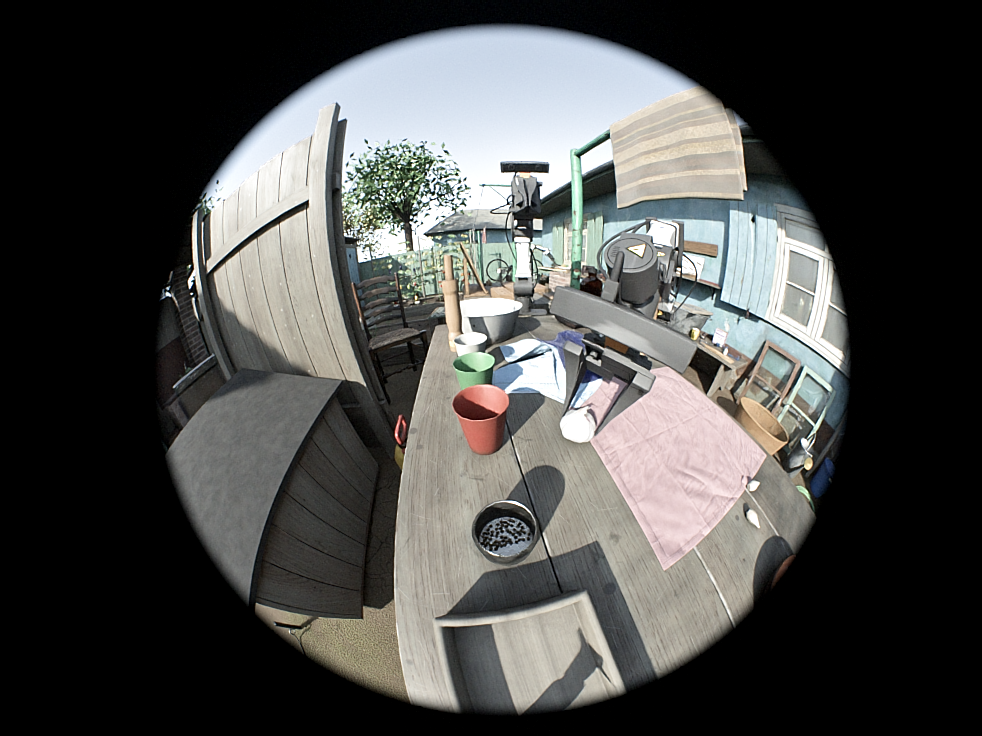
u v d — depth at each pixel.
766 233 0.502
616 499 0.187
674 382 0.378
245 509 0.151
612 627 0.064
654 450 0.236
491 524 0.176
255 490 0.207
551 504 0.194
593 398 0.352
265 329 0.569
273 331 0.591
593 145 0.418
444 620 0.070
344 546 0.423
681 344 0.111
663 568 0.100
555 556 0.142
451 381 0.416
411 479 0.222
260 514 0.173
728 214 0.847
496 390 0.262
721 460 0.185
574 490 0.207
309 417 0.484
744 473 0.148
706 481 0.168
